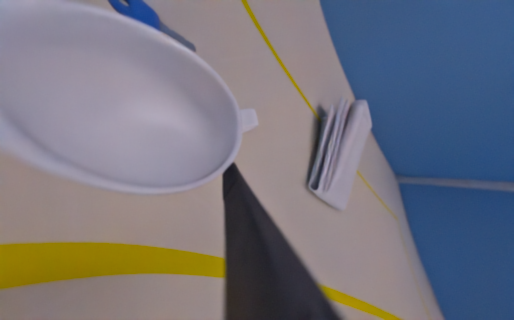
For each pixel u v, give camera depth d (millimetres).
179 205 108
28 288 75
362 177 467
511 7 365
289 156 216
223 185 77
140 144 93
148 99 97
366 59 457
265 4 229
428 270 725
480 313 648
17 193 75
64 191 80
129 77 84
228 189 67
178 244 105
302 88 280
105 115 82
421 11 375
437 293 696
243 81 174
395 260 499
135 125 93
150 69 84
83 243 81
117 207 89
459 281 684
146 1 119
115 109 86
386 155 785
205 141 119
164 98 102
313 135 282
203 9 151
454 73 448
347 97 496
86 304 82
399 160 788
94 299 83
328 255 244
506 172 688
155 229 98
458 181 787
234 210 53
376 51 437
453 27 387
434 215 784
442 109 527
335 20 410
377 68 468
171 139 107
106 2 104
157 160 97
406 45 417
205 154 116
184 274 106
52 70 61
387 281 402
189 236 110
